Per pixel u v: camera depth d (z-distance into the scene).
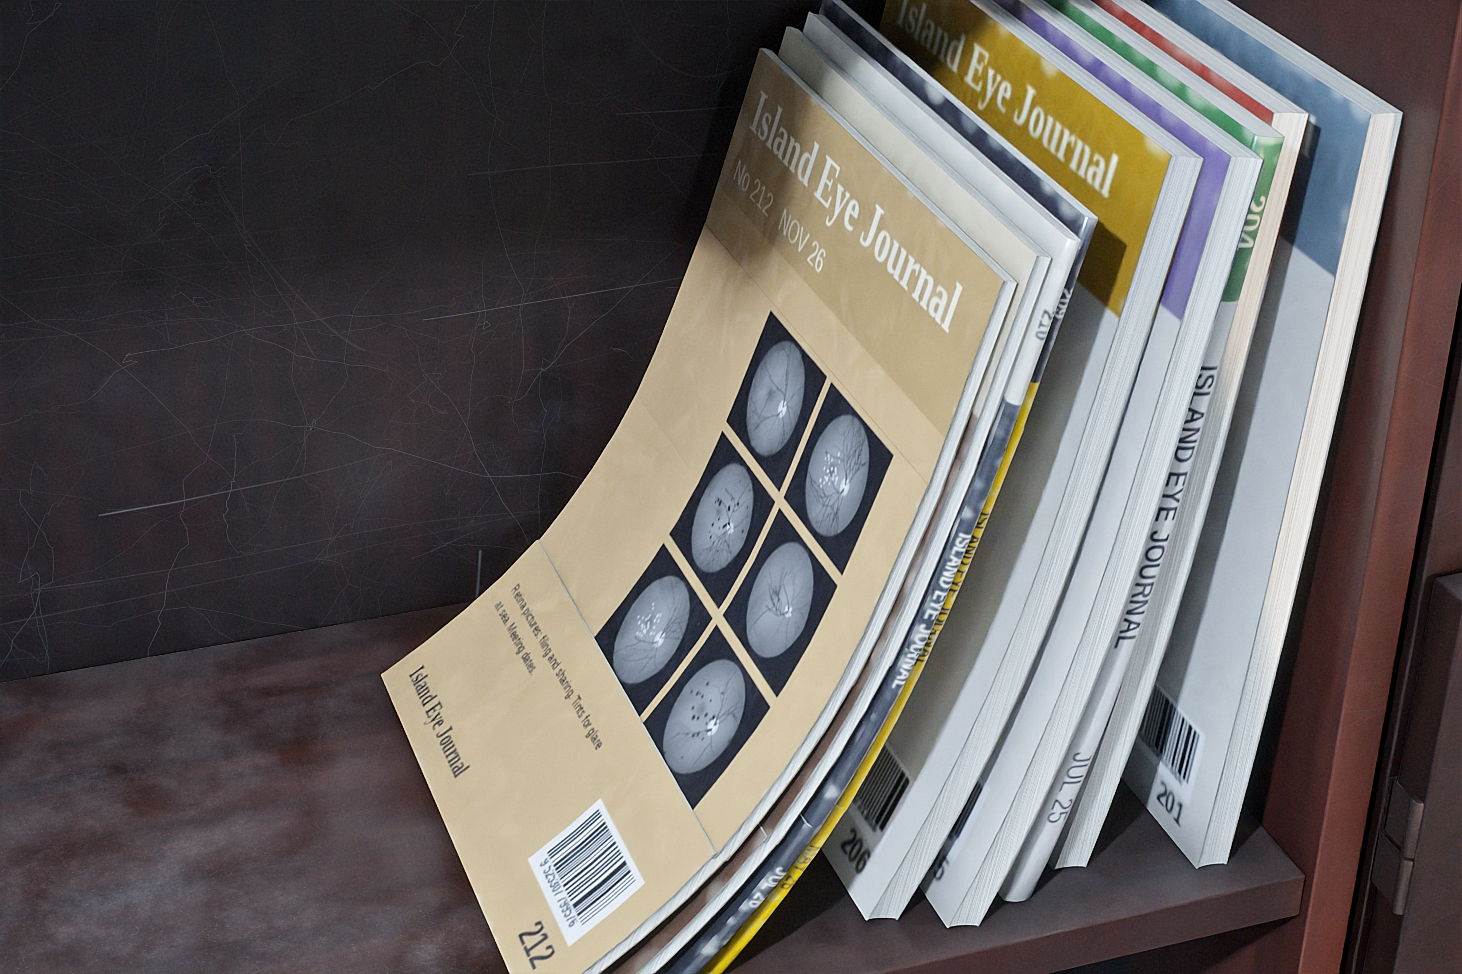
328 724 0.957
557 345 0.992
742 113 0.918
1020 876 0.869
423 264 0.956
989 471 0.769
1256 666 0.856
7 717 0.957
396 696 0.967
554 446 1.014
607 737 0.882
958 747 0.840
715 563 0.878
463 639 0.969
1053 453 0.808
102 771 0.929
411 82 0.919
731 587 0.865
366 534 1.003
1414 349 0.787
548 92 0.940
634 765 0.864
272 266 0.935
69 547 0.960
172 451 0.956
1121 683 0.843
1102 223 0.788
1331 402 0.811
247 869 0.881
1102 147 0.789
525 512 1.024
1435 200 0.762
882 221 0.815
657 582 0.904
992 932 0.861
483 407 0.994
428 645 0.979
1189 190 0.764
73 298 0.914
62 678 0.980
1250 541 0.846
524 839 0.875
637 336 1.003
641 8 0.937
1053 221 0.752
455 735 0.933
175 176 0.905
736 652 0.850
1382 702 0.857
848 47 0.875
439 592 1.027
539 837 0.871
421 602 1.027
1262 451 0.834
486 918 0.857
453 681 0.955
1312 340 0.801
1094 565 0.812
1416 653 0.852
